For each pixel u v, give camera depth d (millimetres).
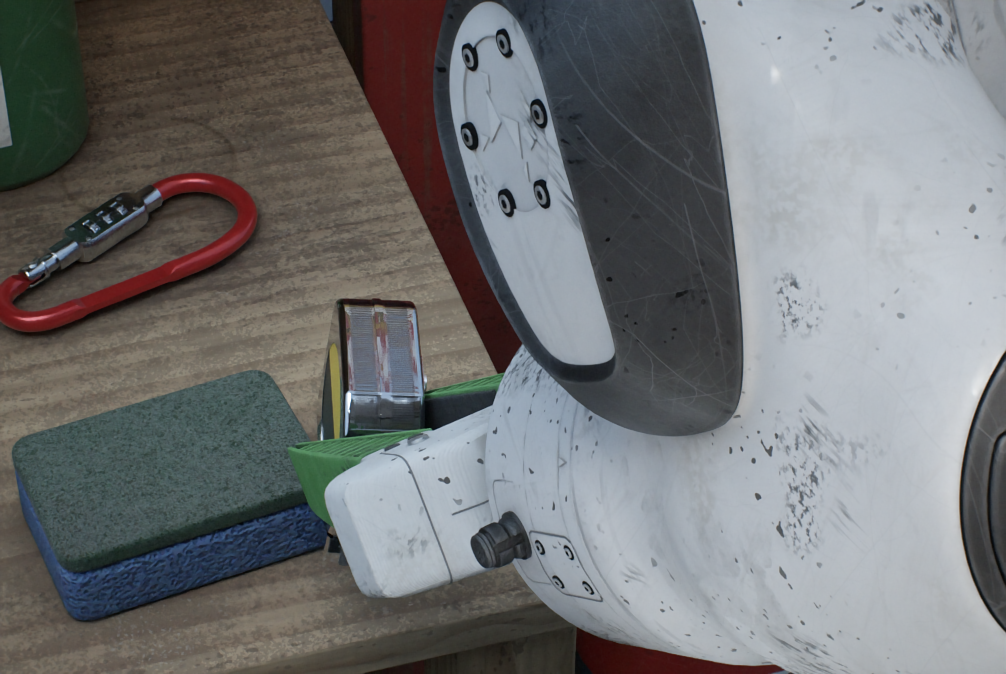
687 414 409
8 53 890
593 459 469
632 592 471
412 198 930
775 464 399
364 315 712
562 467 480
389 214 922
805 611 406
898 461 370
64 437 774
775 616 417
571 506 477
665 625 474
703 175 387
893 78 385
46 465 763
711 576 430
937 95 385
